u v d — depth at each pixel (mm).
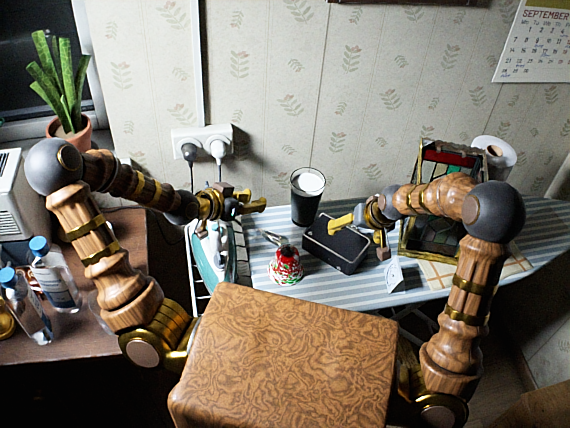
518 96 1358
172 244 1485
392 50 1169
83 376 1189
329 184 1494
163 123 1206
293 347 758
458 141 1457
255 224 1350
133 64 1065
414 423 752
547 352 1823
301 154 1379
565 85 1354
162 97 1148
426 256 1282
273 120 1269
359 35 1121
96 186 812
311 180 1285
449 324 718
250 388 711
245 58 1114
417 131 1394
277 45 1104
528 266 1302
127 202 1385
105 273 764
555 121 1468
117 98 1123
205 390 705
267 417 685
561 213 1442
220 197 1046
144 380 1253
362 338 771
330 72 1188
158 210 945
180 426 756
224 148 1228
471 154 1200
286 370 733
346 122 1321
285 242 1316
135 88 1113
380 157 1448
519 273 1286
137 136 1219
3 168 1042
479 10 1116
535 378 1909
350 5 1057
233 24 1042
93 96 1239
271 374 727
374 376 728
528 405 1460
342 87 1229
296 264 1206
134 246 1281
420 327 2142
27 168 721
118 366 1170
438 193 785
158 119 1194
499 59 1242
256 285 1227
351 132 1351
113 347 1094
